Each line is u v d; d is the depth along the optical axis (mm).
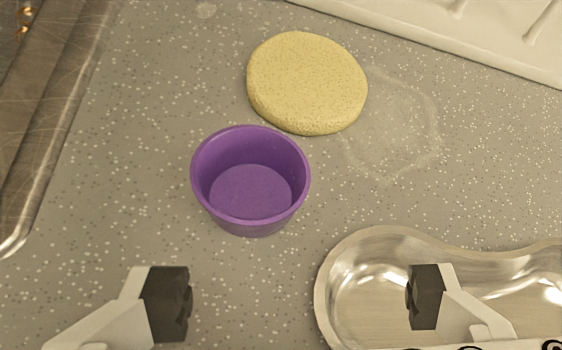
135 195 256
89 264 236
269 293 271
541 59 429
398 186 330
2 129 236
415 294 160
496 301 331
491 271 314
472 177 358
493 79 401
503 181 369
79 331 113
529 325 335
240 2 324
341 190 311
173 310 133
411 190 333
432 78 374
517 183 375
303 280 281
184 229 262
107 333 118
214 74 299
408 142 345
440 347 127
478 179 360
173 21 299
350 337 280
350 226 305
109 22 278
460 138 366
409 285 173
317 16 348
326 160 313
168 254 254
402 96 356
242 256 271
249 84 293
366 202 315
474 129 374
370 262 297
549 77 412
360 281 295
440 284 161
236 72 306
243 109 300
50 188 239
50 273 227
